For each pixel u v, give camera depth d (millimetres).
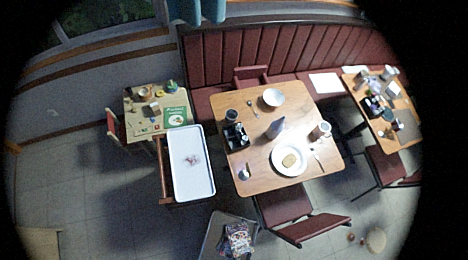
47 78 1261
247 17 1253
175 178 1114
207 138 2011
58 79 1316
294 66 1727
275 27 1313
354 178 1897
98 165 1874
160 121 1503
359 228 1716
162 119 1510
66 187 1782
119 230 1666
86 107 1714
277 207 1336
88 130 2010
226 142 1171
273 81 1737
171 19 1096
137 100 1568
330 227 929
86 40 1175
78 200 1744
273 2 1197
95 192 1778
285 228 1126
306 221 1128
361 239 1662
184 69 1451
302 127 1234
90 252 1585
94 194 1771
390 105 1333
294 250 1646
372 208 1786
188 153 1172
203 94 1661
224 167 1869
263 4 1201
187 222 1712
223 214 1386
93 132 2003
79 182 1806
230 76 1661
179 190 1091
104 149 1937
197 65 1470
